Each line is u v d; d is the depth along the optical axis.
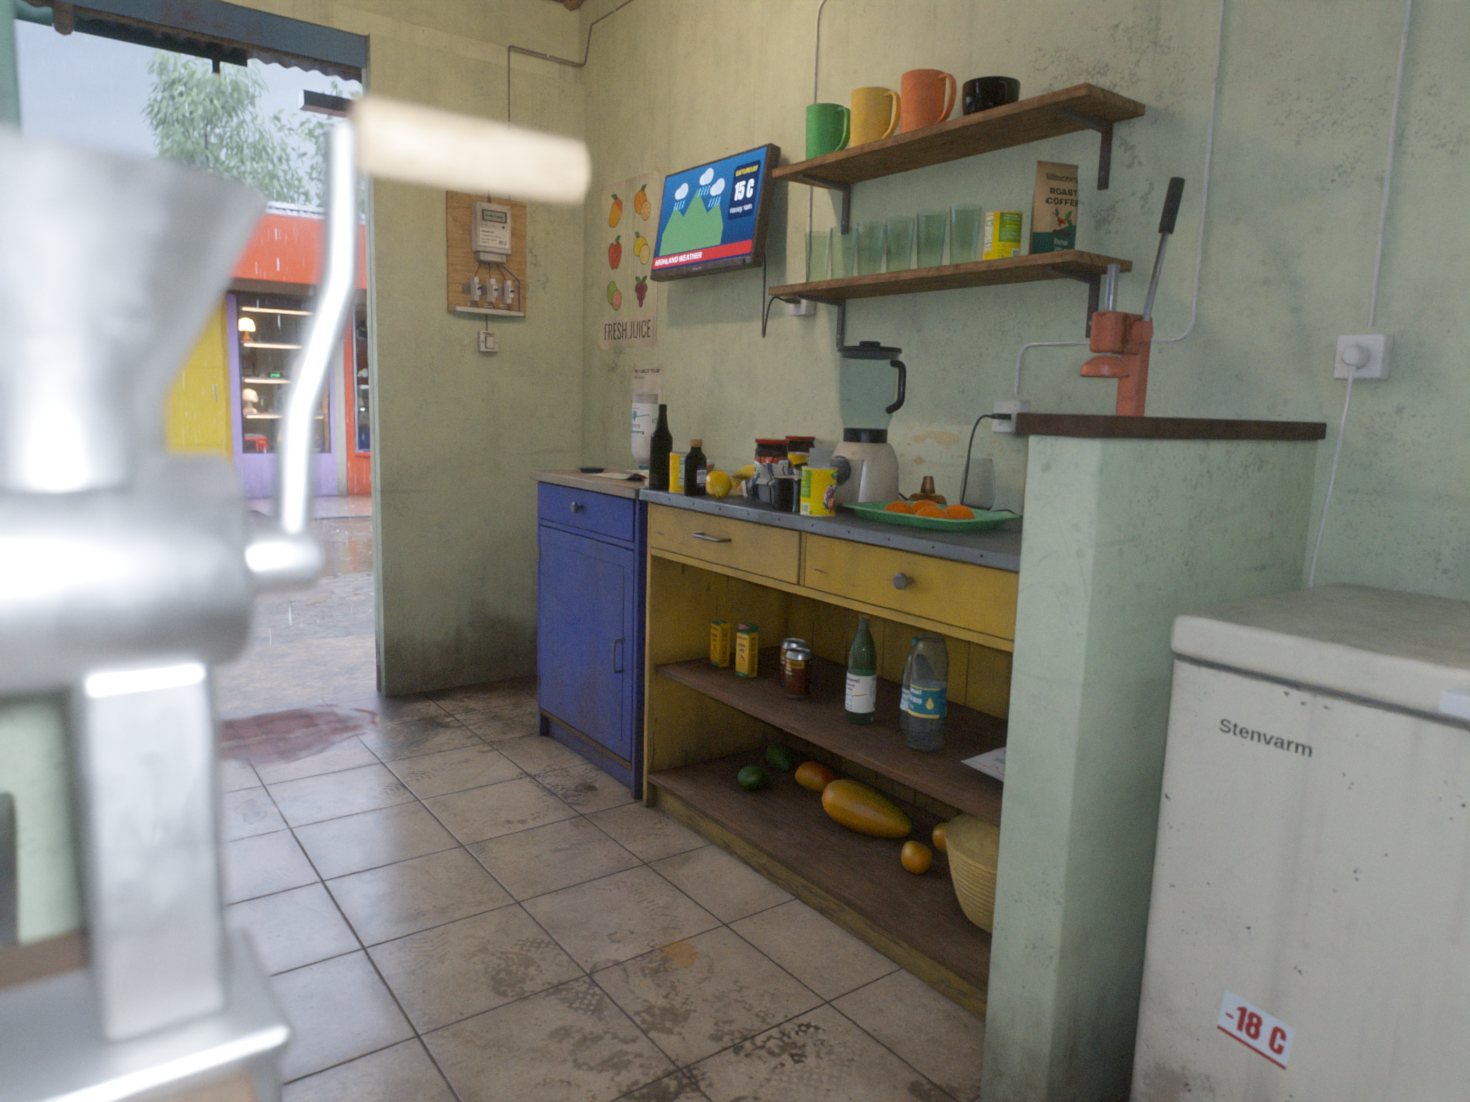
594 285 3.732
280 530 0.339
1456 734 1.048
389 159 0.342
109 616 0.287
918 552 1.762
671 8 3.196
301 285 9.917
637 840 2.460
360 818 2.534
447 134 0.349
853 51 2.536
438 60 3.361
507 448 3.707
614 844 2.434
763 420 2.940
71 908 0.650
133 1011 0.319
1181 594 1.472
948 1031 1.740
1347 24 1.609
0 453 0.272
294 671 3.839
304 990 1.799
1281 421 1.573
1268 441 1.575
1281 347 1.727
